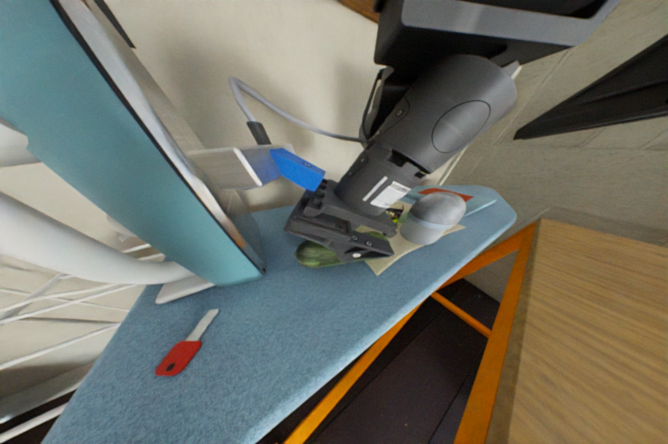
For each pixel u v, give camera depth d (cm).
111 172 7.4
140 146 7.3
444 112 6.1
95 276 11.7
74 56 5.7
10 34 5.1
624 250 25.6
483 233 28.0
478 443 9.4
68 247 10.0
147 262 14.5
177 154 7.9
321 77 27.5
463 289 92.0
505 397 10.3
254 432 8.2
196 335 12.0
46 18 5.2
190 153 5.8
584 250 25.2
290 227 8.6
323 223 9.5
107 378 9.8
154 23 16.8
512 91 5.5
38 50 5.4
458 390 53.8
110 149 7.0
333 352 11.4
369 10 23.5
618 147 42.8
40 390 43.3
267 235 25.4
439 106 6.1
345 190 10.2
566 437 8.7
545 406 9.7
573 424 9.1
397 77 8.7
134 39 16.8
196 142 11.1
